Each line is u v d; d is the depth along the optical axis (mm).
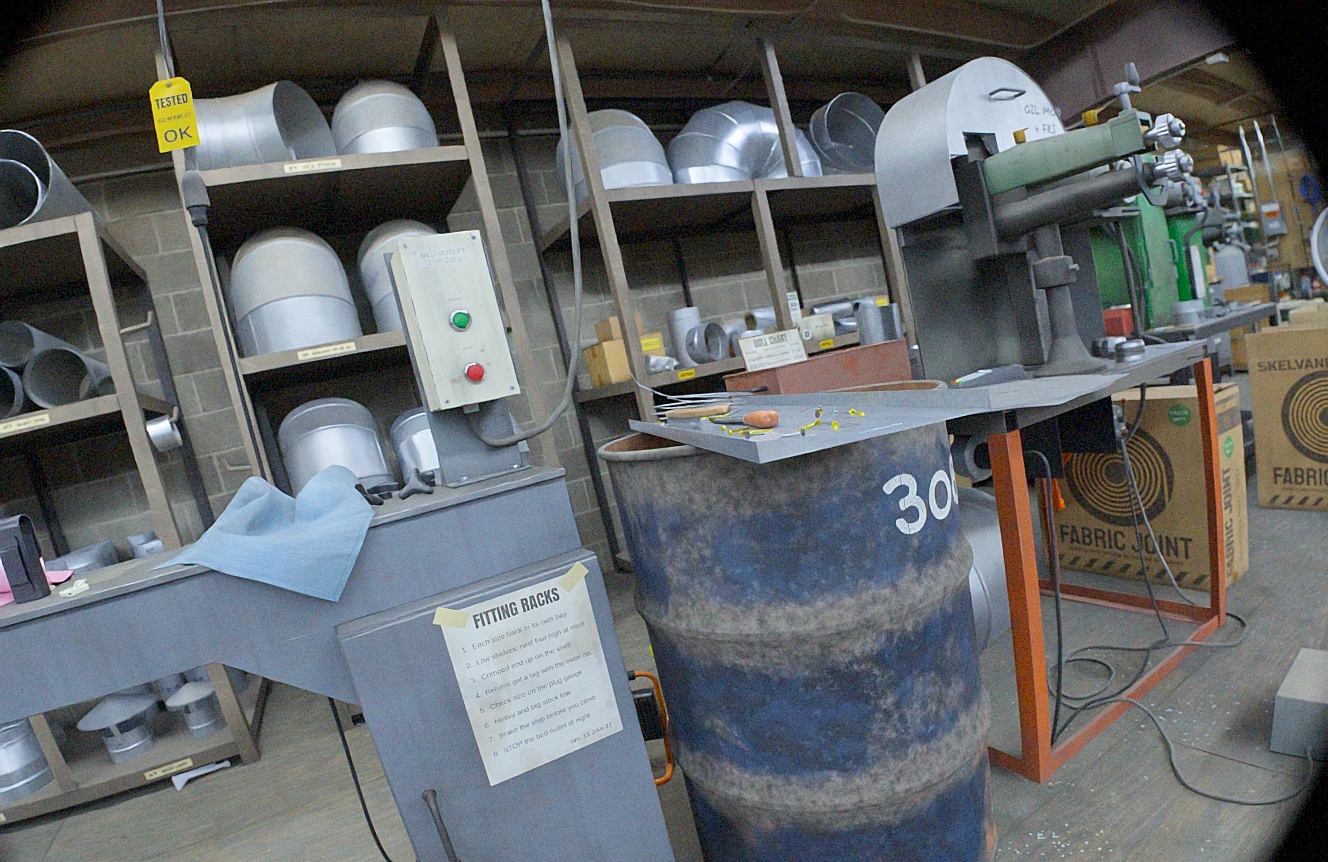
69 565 2038
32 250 1903
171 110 1012
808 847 953
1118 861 973
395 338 2201
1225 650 1458
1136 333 1598
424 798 885
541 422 2423
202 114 2024
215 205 2213
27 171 1781
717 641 931
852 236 4070
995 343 1728
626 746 1020
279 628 866
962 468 1280
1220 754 1126
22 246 1843
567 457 3319
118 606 781
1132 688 1430
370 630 857
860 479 854
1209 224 2803
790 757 930
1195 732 1216
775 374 1431
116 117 2410
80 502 2440
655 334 3047
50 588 876
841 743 906
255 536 928
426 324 980
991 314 1719
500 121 3110
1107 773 1190
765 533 871
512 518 998
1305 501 2078
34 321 2341
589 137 2462
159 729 2216
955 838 963
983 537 1664
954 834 962
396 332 2202
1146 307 2640
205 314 2617
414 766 883
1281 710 1046
